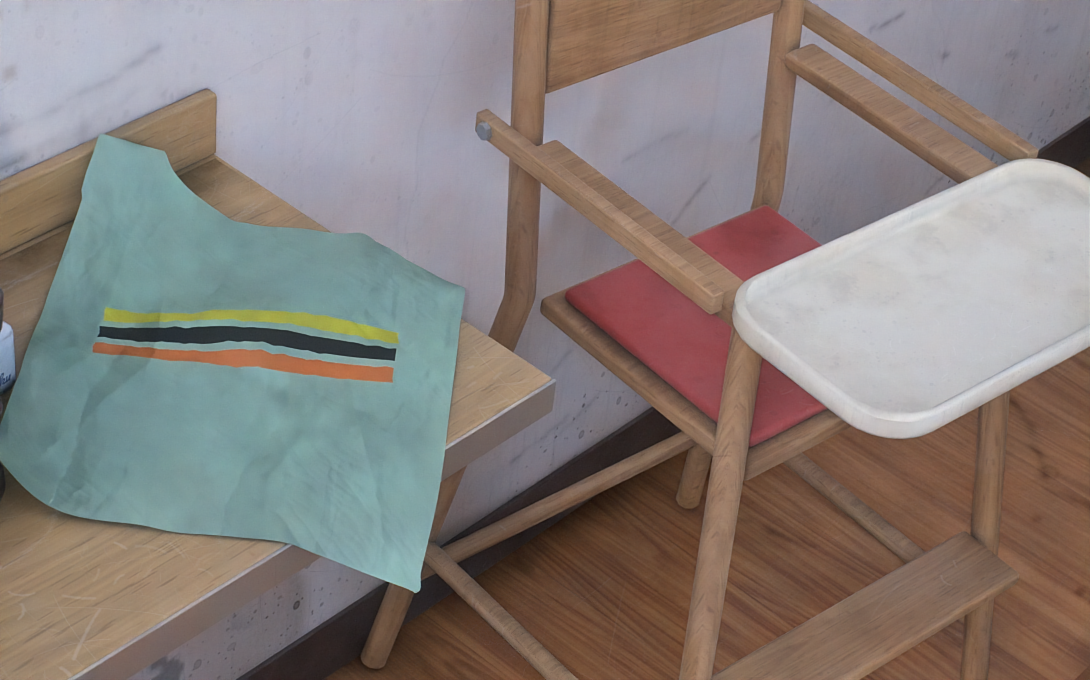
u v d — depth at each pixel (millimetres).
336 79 2017
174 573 1525
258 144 1979
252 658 2378
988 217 2015
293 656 2424
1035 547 2777
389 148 2126
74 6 1732
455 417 1680
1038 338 1882
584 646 2575
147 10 1794
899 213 1978
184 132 1872
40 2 1703
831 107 2764
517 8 1989
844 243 1939
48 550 1530
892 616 2207
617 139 2425
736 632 2615
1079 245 1995
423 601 2580
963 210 2020
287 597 2371
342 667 2514
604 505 2764
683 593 2658
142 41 1807
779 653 2154
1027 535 2793
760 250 2238
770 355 1825
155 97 1850
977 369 1841
